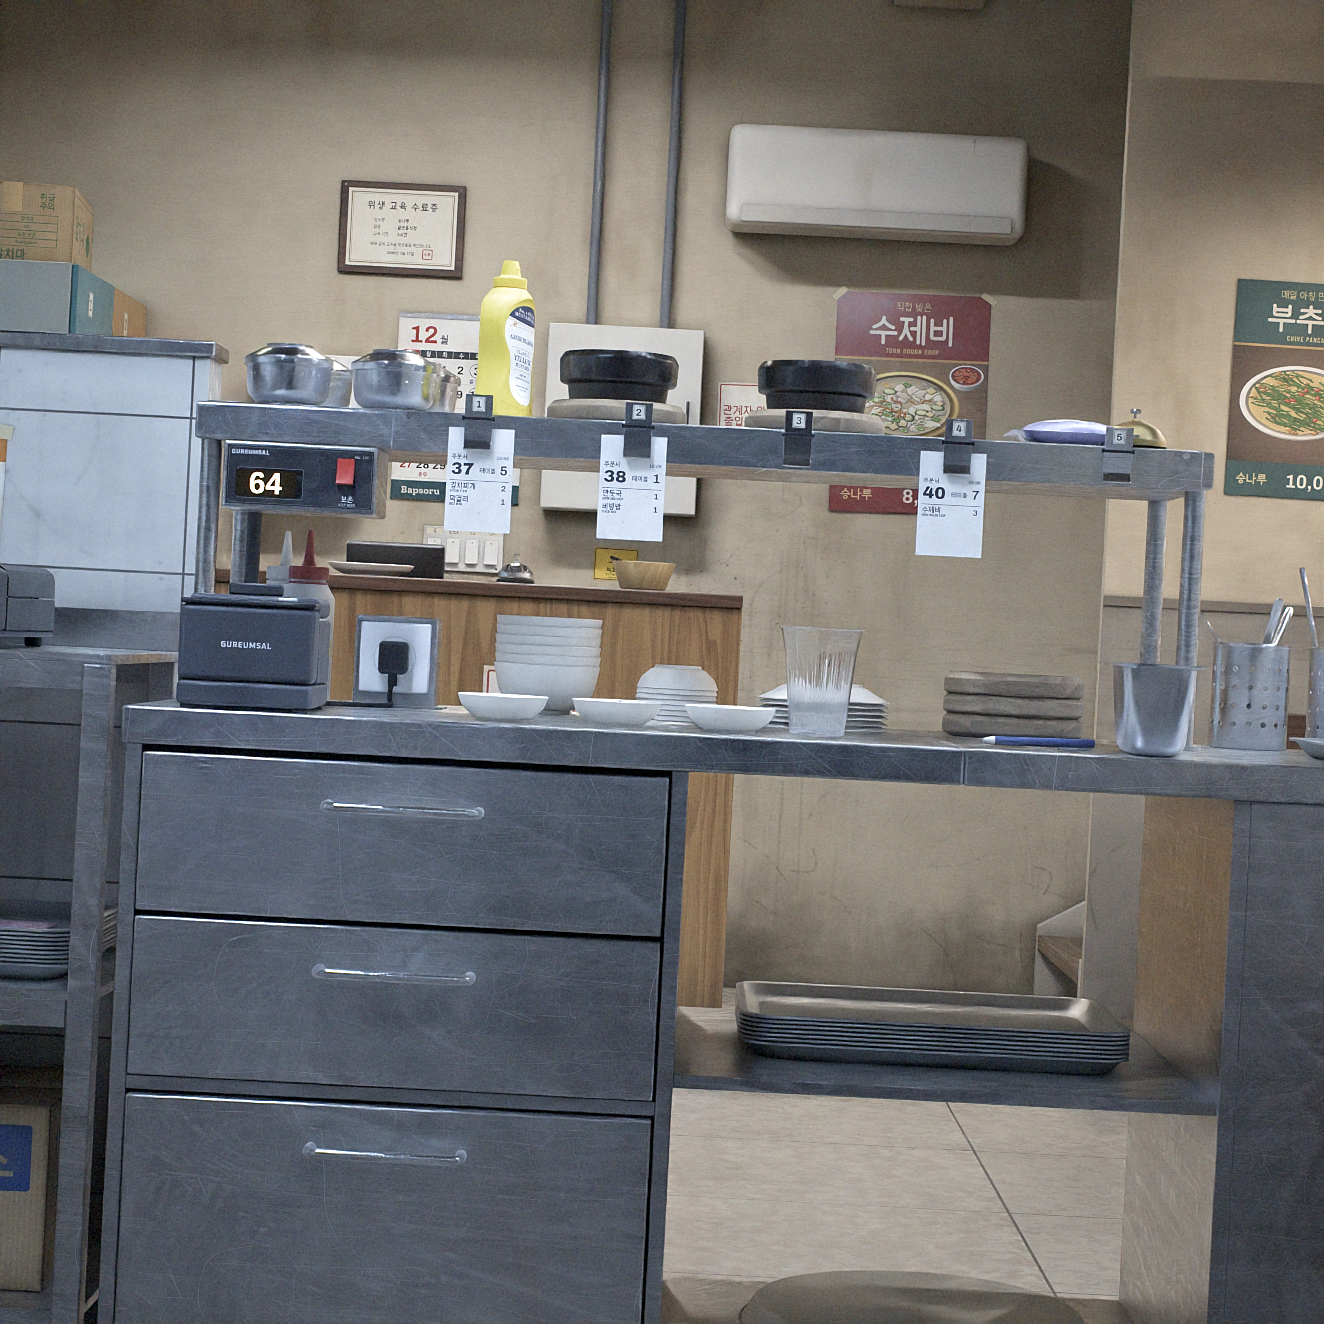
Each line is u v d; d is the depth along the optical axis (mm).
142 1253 3097
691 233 7951
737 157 7751
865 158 7747
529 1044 3093
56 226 7141
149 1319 3097
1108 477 3361
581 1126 3093
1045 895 7958
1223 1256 3104
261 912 3094
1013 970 7960
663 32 7947
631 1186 3093
